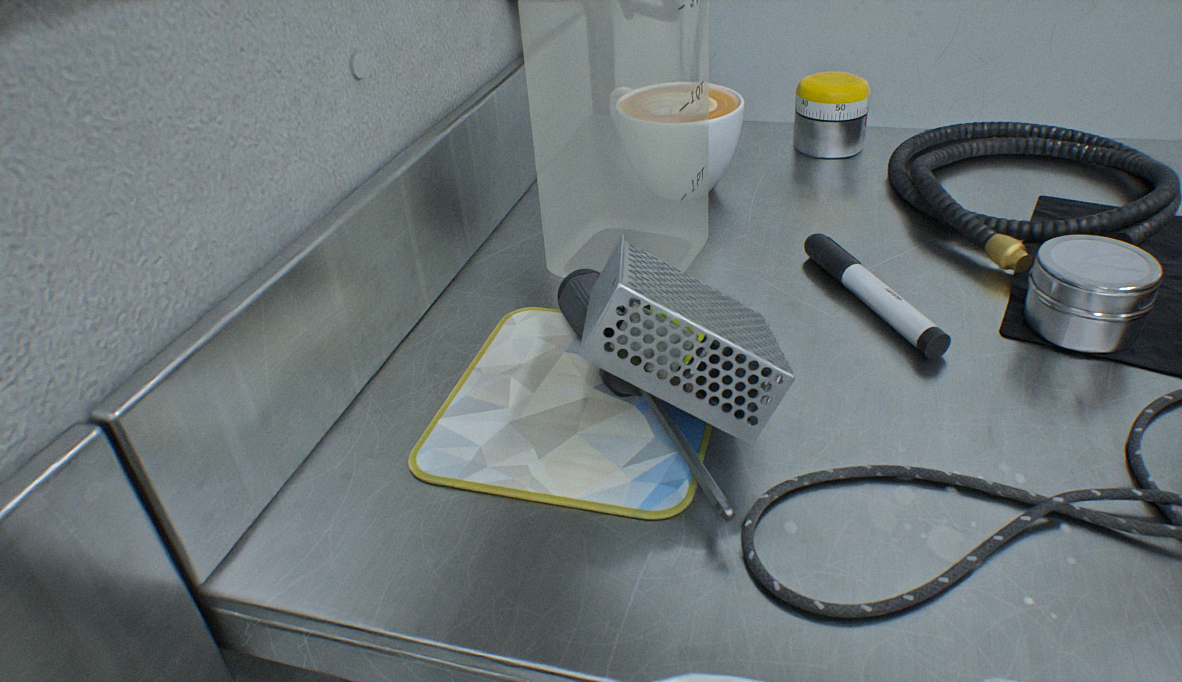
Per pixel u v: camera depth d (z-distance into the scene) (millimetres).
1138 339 471
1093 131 779
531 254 599
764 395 390
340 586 358
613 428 432
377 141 489
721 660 318
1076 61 750
